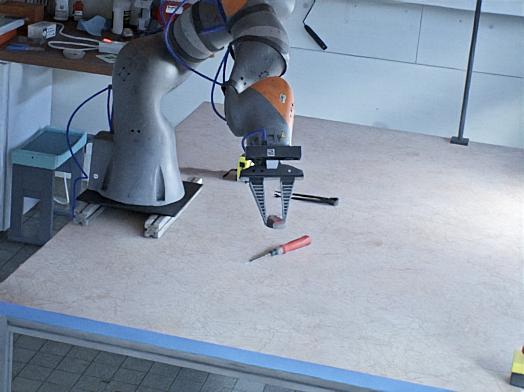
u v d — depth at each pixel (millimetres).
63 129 6036
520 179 4220
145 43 3548
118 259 3350
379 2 5743
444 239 3657
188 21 3429
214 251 3448
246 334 2988
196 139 4373
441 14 5687
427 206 3908
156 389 4613
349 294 3246
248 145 3044
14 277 3195
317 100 5928
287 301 3179
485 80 5710
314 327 3050
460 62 5719
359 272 3385
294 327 3042
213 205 3780
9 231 5918
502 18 5624
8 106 5703
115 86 3554
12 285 3149
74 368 4716
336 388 2899
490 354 2983
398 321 3116
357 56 5834
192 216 3683
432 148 4473
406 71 5790
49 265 3280
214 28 3377
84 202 3611
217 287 3228
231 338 2963
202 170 4071
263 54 3157
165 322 3017
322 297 3217
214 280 3267
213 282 3255
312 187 3995
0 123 5665
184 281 3248
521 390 2826
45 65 5375
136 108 3543
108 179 3666
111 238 3482
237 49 3199
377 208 3859
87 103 6223
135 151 3594
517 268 3492
